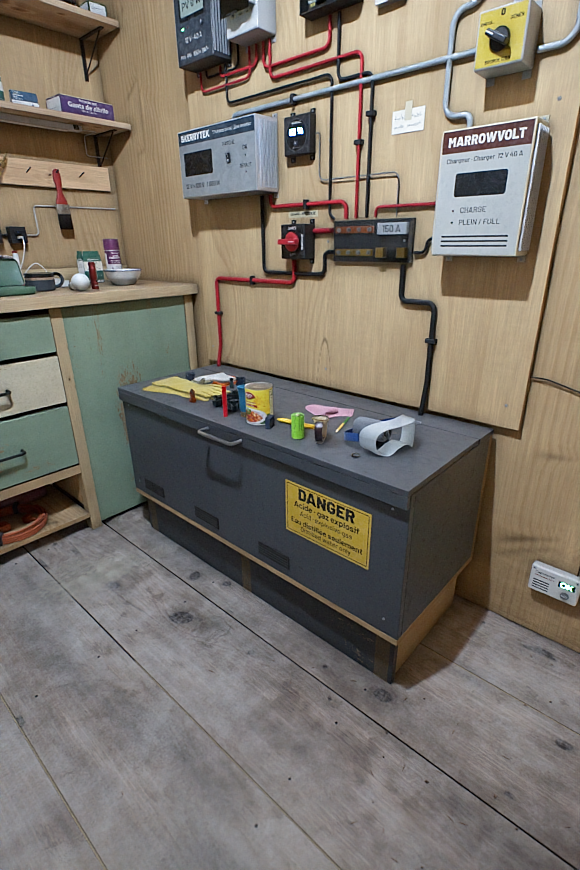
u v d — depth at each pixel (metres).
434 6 1.058
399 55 1.137
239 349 1.838
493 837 0.895
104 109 1.843
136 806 0.950
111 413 1.811
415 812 0.935
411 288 1.289
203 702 1.163
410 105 1.152
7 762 1.034
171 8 1.594
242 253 1.677
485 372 1.220
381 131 1.219
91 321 1.665
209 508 1.489
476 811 0.936
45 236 1.951
